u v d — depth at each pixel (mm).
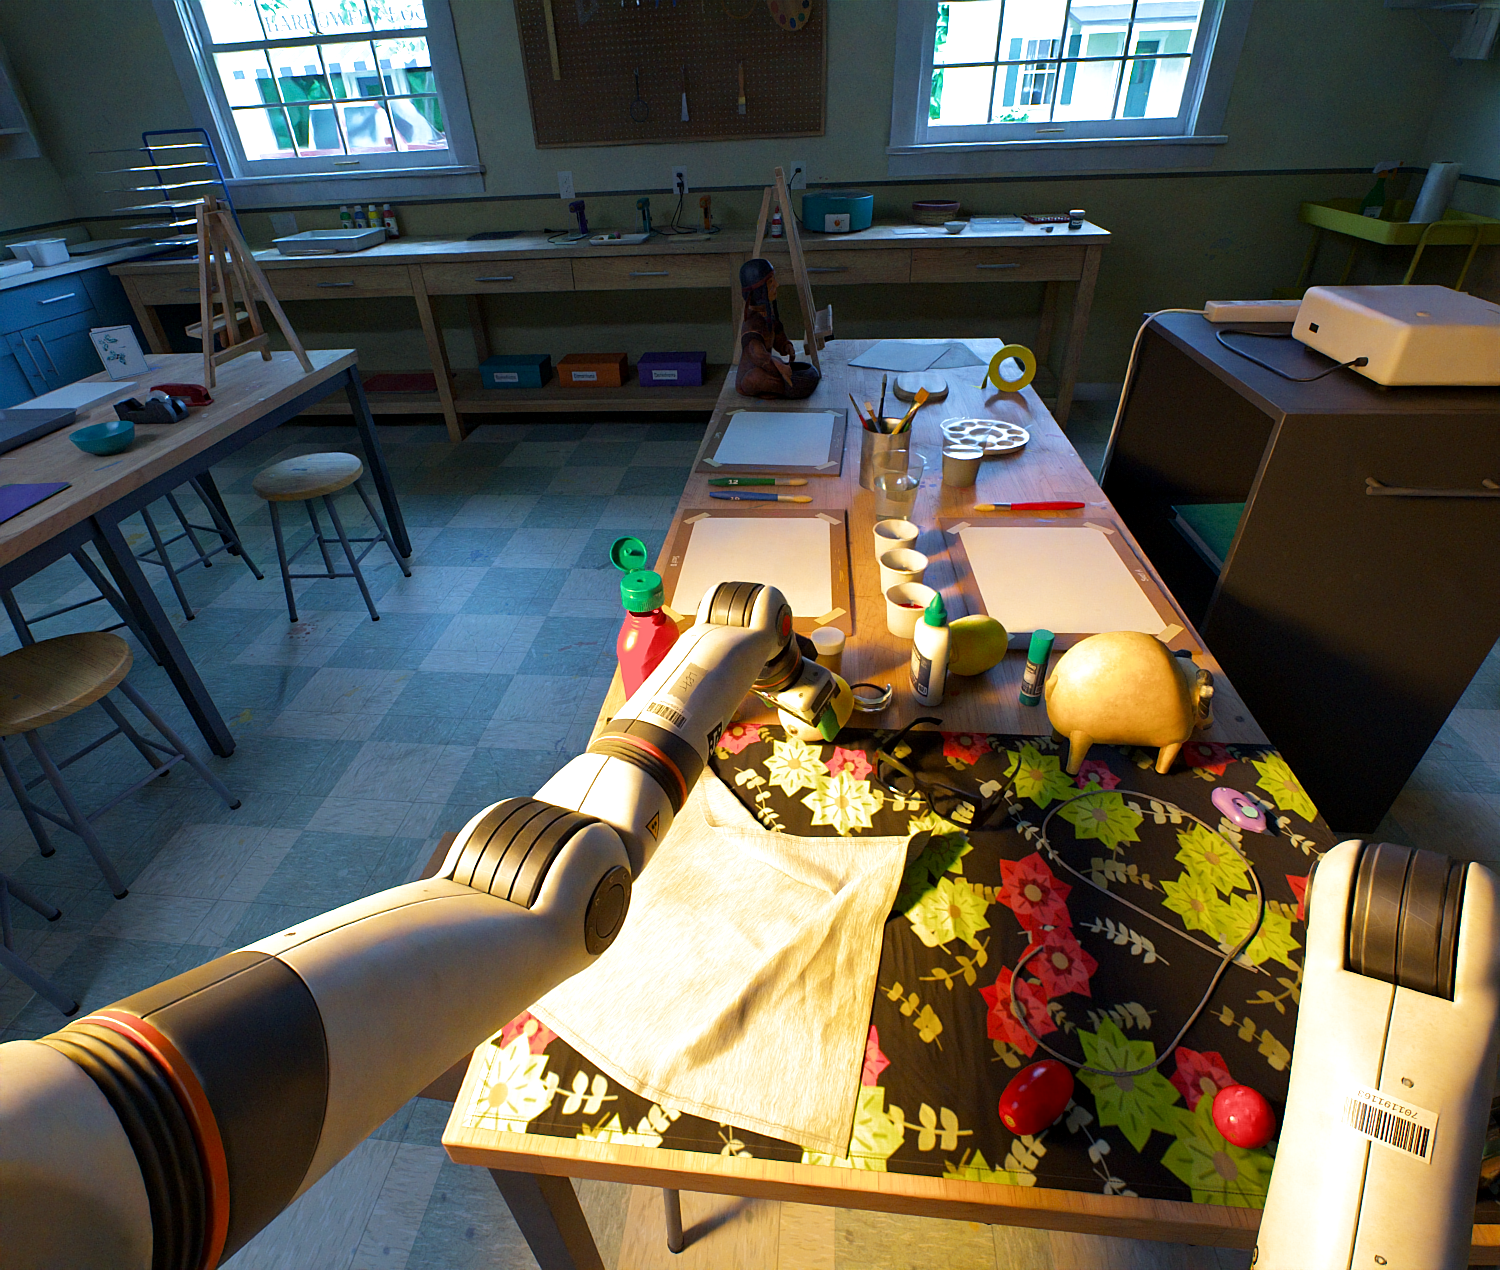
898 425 1402
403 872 1678
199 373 2330
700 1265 1086
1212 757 832
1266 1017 599
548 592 2615
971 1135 542
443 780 1904
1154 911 681
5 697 1489
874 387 1915
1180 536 1625
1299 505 1162
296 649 2403
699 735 544
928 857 741
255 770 1961
